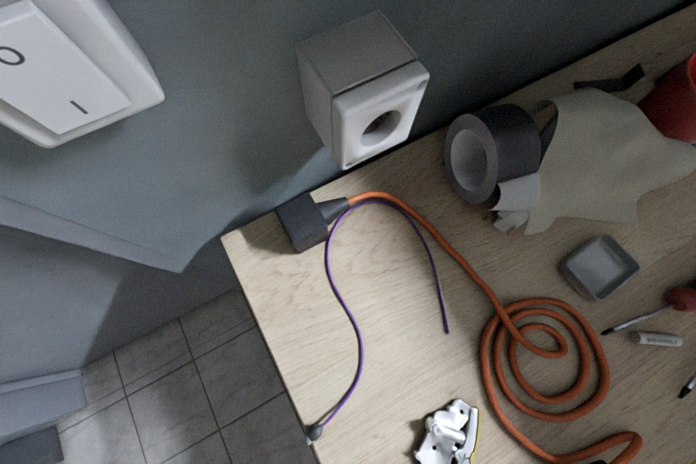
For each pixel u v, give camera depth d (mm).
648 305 343
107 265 607
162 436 1088
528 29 337
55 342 817
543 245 365
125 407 1117
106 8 126
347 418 311
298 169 356
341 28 209
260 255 364
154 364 1161
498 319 332
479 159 378
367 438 306
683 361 325
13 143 170
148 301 893
